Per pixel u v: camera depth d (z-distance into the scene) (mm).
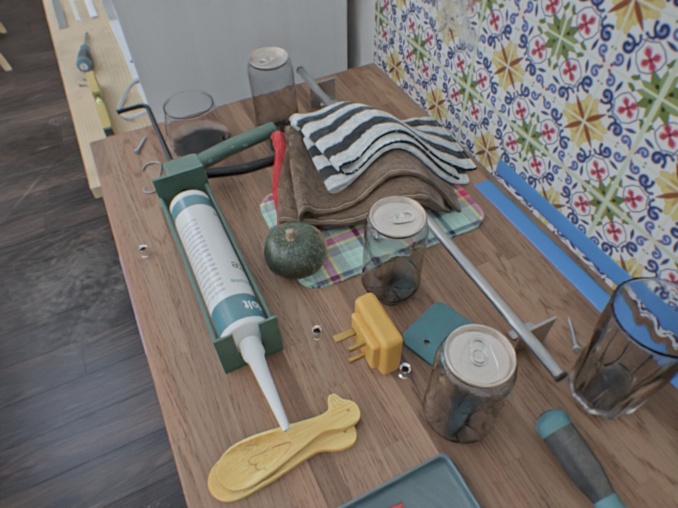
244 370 518
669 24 411
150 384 1510
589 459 425
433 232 581
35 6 3212
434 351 521
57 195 2060
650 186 479
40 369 1552
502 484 441
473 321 549
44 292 1743
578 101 521
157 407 1463
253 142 705
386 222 489
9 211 2007
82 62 1106
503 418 479
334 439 462
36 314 1684
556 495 434
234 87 880
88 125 1002
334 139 635
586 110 516
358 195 617
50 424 1439
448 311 552
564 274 586
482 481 443
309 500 437
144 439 1404
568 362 514
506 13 569
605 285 575
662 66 428
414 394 496
